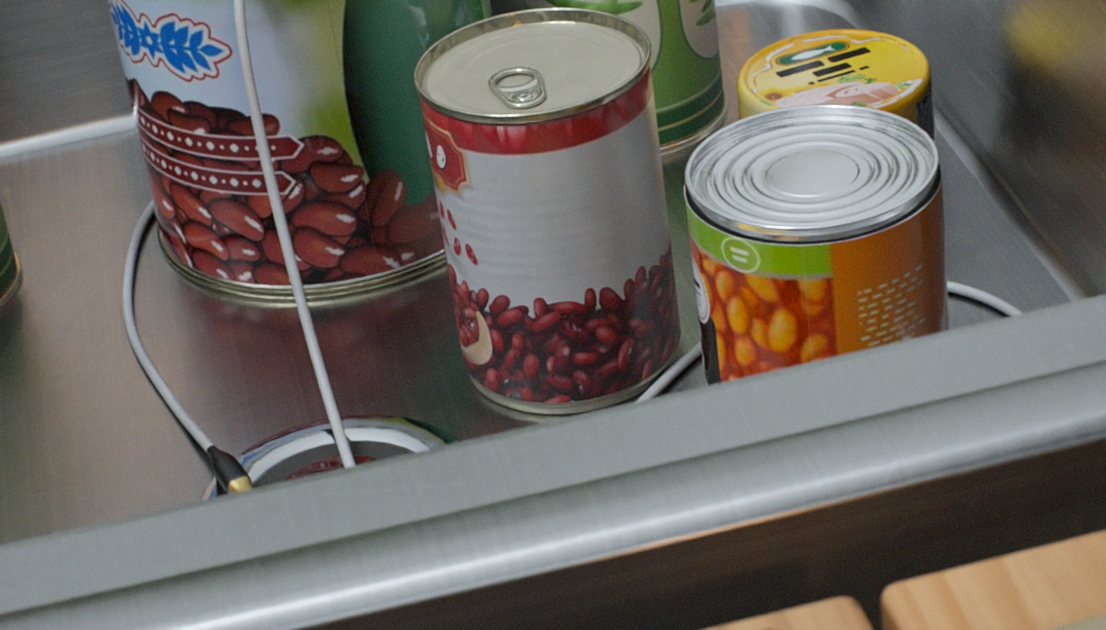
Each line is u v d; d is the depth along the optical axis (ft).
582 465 1.339
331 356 2.853
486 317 2.663
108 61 3.377
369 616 1.267
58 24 3.339
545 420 2.692
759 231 2.274
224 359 2.876
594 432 1.364
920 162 2.353
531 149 2.525
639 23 3.063
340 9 2.789
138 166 3.310
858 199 2.309
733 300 2.333
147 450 2.737
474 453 1.361
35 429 2.800
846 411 1.351
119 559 1.318
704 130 3.178
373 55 2.832
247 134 2.863
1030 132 2.859
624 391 2.700
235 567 1.296
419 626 1.276
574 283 2.609
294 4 2.773
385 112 2.871
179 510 1.349
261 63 2.810
